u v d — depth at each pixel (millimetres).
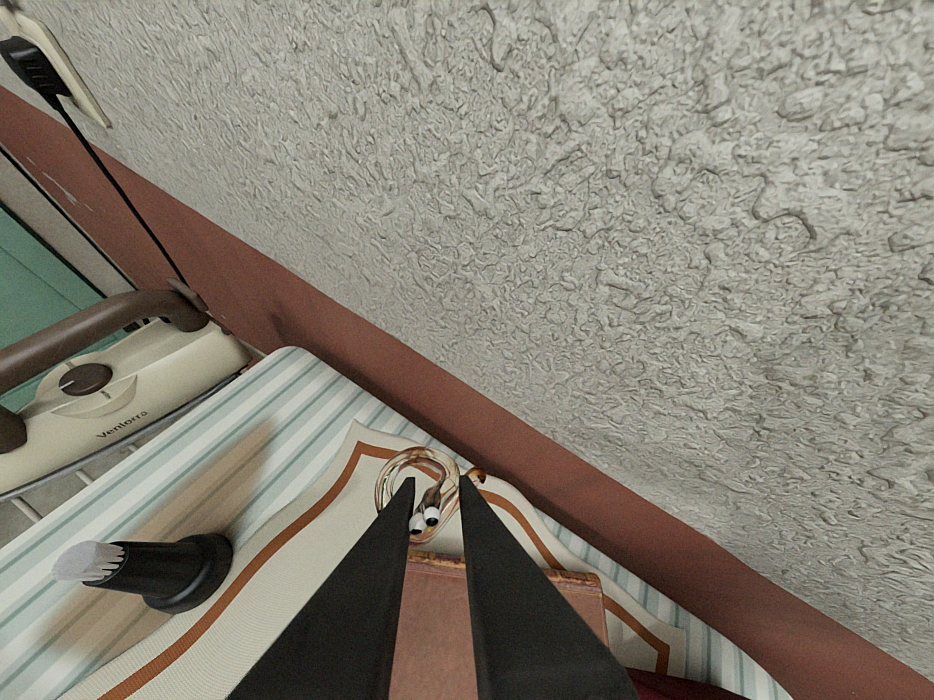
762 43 89
